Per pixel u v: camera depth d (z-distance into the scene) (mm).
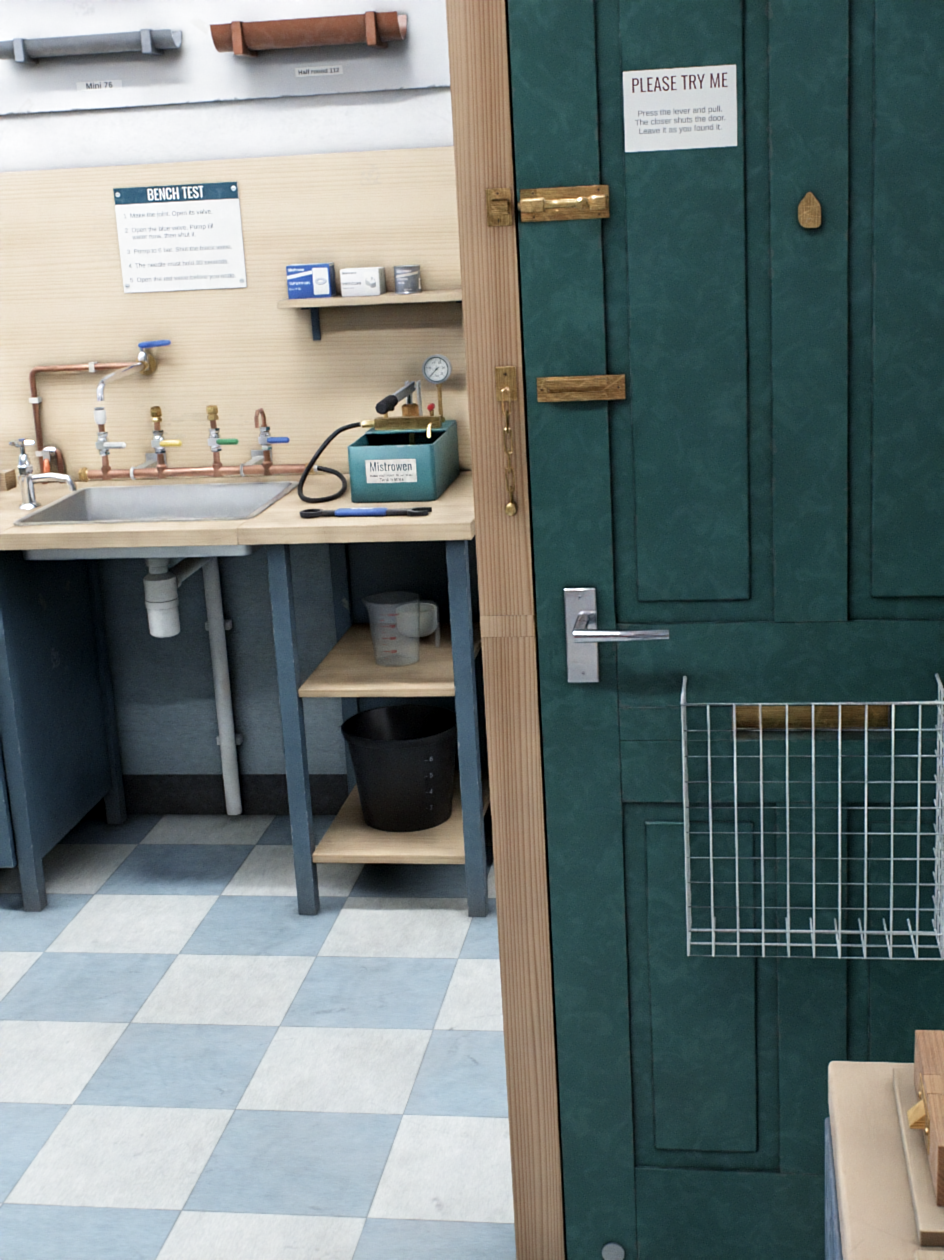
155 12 3866
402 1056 3135
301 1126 2922
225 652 4226
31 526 3653
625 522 2127
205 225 3968
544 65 1990
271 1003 3365
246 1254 2581
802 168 1979
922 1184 1108
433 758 3784
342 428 3878
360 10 3800
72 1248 2619
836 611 2111
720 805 2208
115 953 3625
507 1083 2353
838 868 2200
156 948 3638
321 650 4231
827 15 1931
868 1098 1234
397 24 3691
